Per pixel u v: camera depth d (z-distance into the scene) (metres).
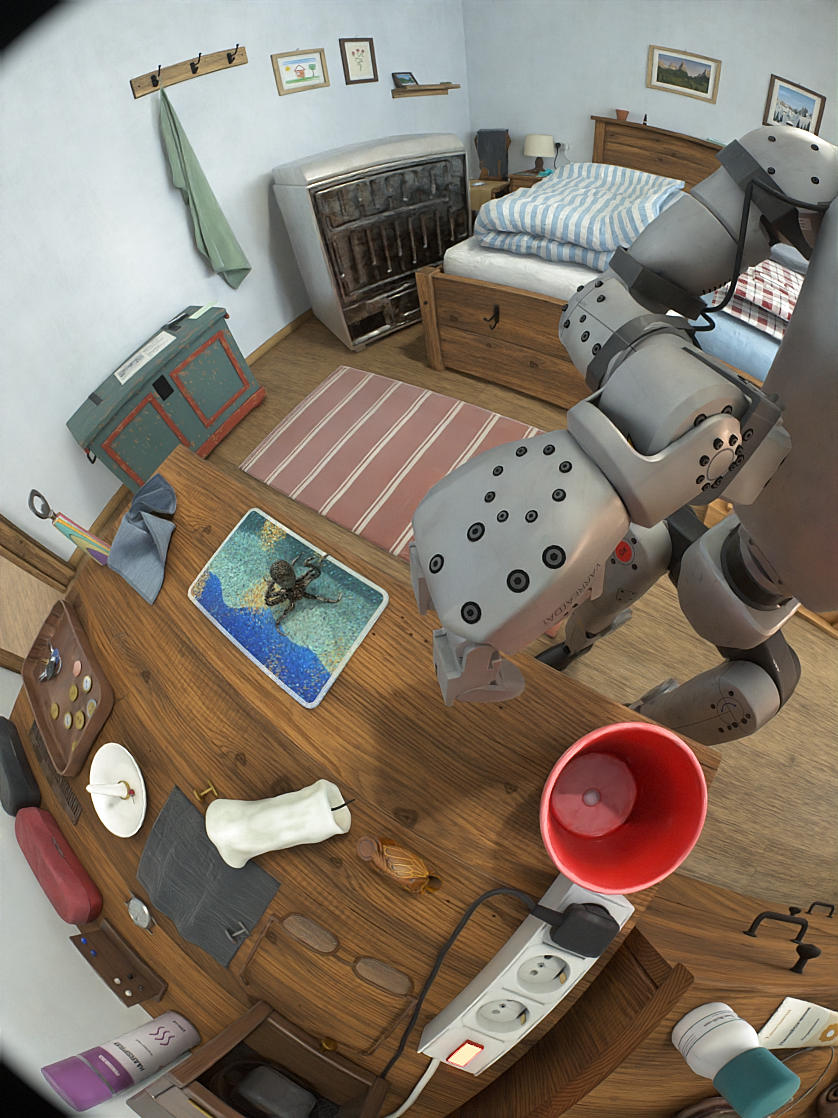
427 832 0.266
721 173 0.133
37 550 1.046
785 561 0.247
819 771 0.819
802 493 0.205
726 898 0.515
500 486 0.157
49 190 0.383
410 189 1.194
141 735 0.297
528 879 0.244
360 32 0.748
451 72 1.356
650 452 0.132
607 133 1.529
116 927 0.182
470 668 0.164
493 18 0.914
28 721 0.289
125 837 0.242
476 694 0.191
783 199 0.107
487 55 1.245
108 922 0.179
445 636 0.181
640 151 1.545
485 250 1.149
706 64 0.744
